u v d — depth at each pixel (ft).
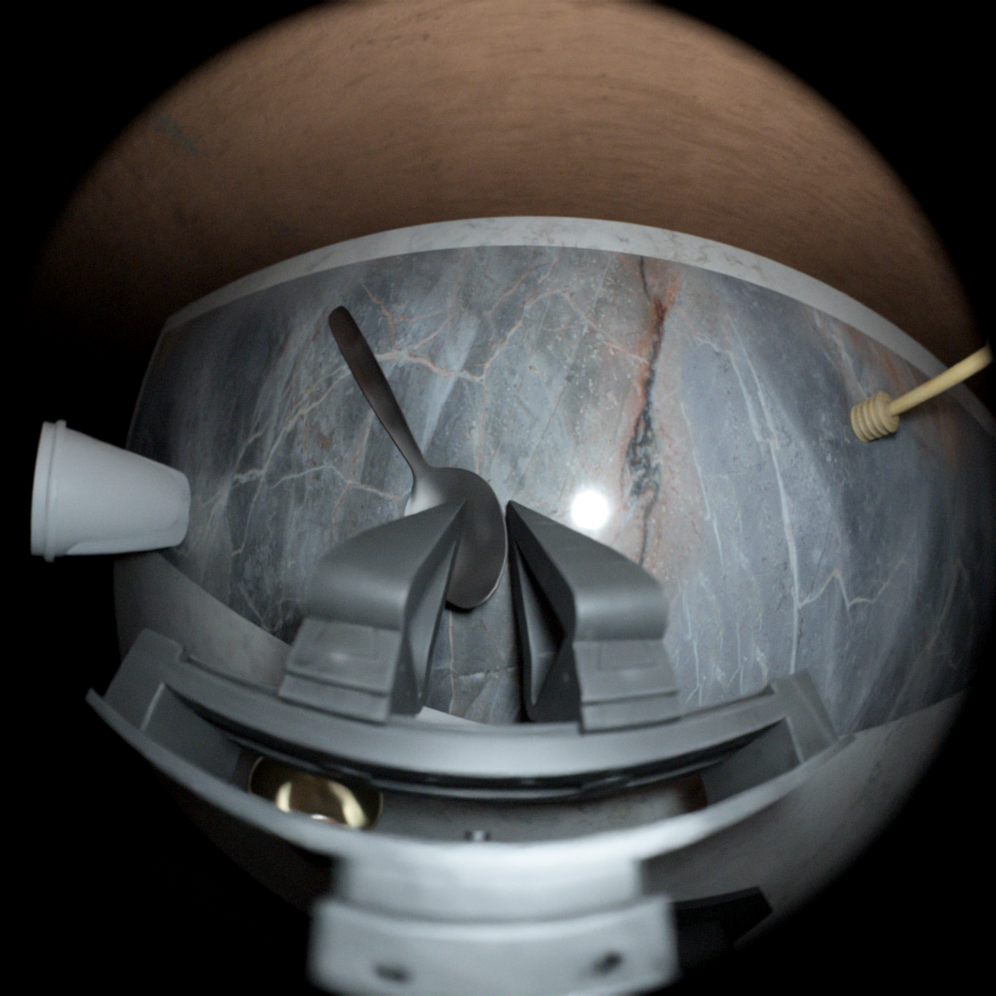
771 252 0.497
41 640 1.021
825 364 0.357
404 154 0.491
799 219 0.351
